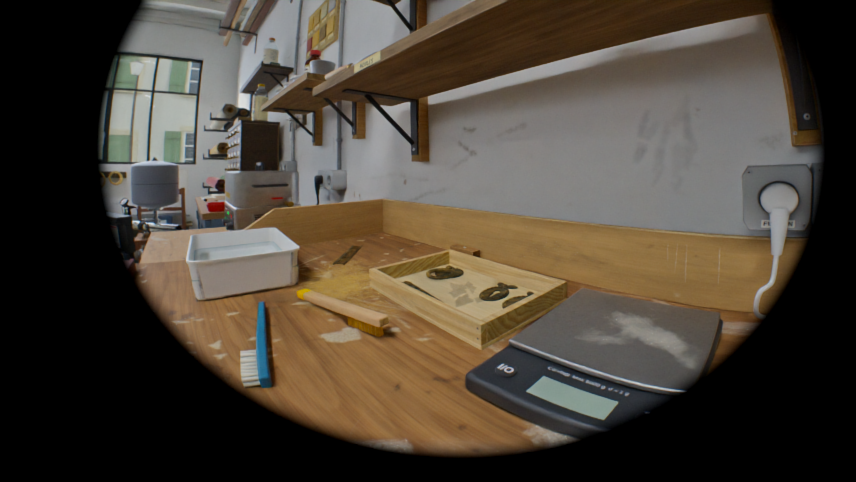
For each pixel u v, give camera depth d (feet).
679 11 0.972
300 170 4.601
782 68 0.898
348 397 0.648
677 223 1.207
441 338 0.948
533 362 0.711
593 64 1.489
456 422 0.572
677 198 1.213
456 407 0.625
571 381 0.623
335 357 0.824
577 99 1.546
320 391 0.661
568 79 1.583
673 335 0.732
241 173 2.766
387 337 0.952
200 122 9.644
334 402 0.623
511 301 1.178
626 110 1.375
